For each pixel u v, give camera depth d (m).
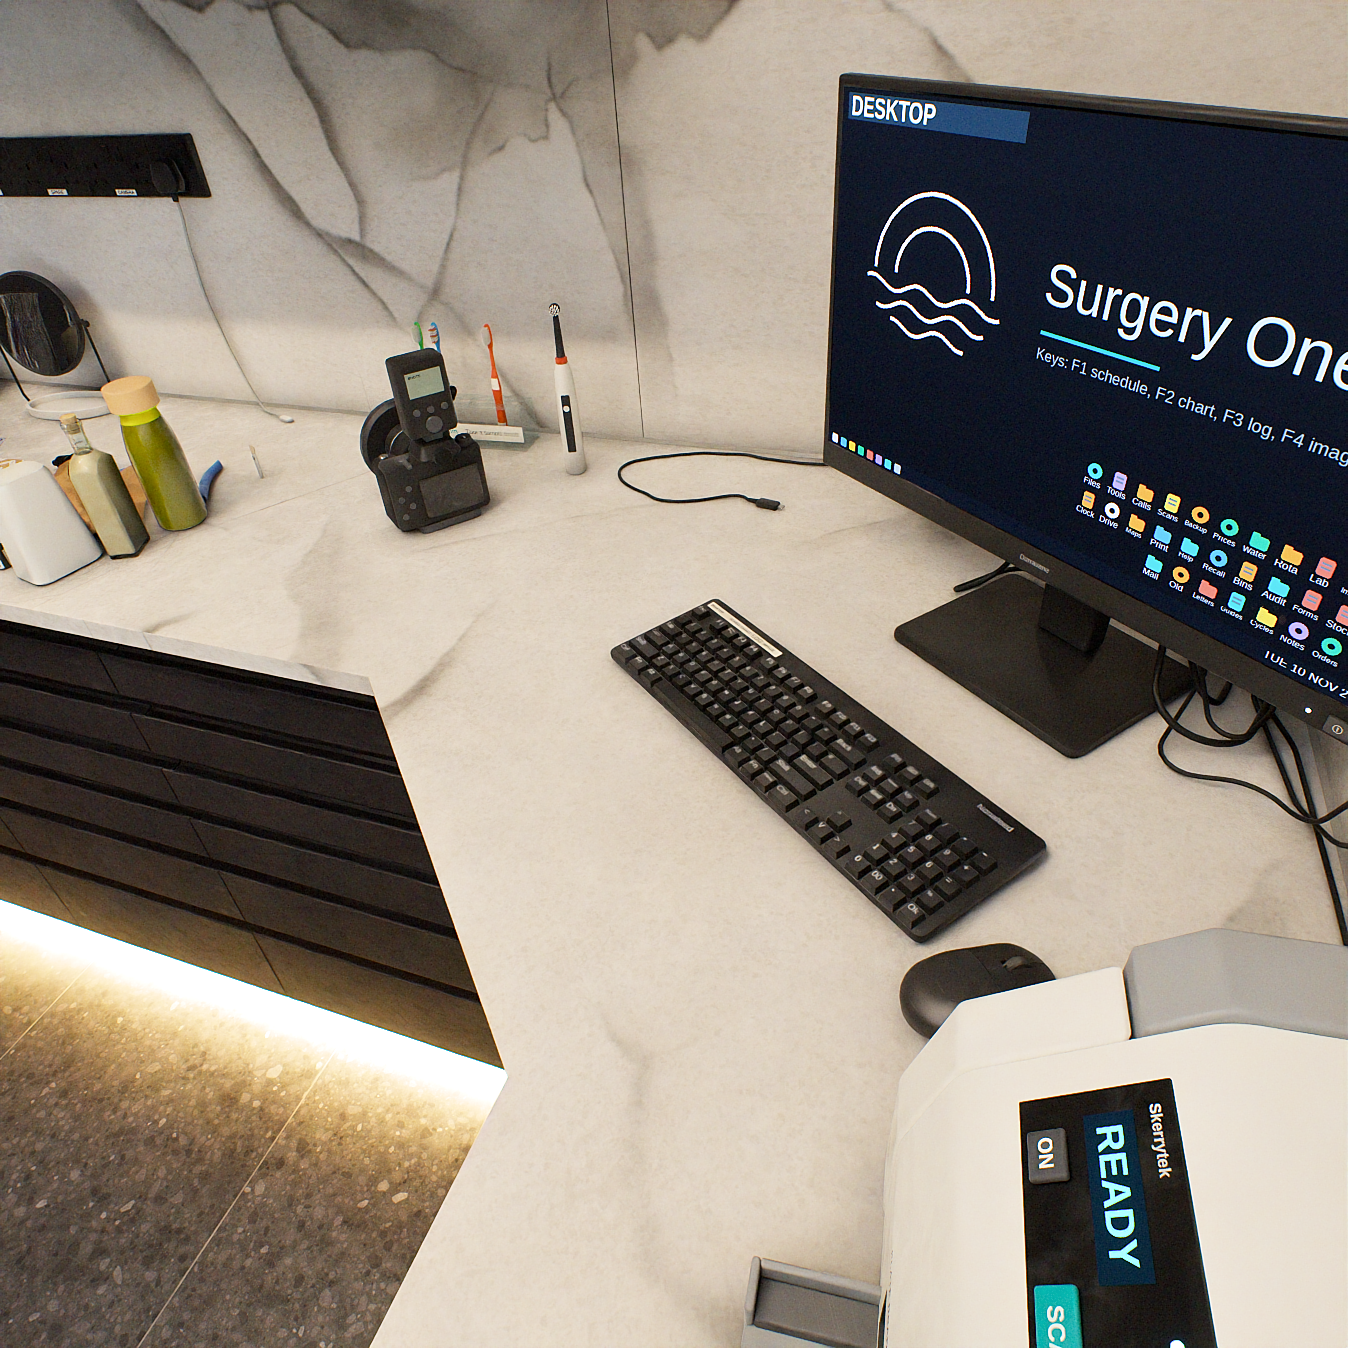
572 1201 0.564
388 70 1.202
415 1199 1.483
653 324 1.289
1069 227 0.691
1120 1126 0.361
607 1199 0.563
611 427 1.411
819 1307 0.494
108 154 1.412
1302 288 0.574
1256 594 0.674
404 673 0.990
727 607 1.010
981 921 0.702
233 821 1.392
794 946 0.695
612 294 1.283
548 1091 0.619
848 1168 0.569
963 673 0.911
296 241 1.403
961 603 1.003
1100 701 0.867
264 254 1.436
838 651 0.972
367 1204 1.482
